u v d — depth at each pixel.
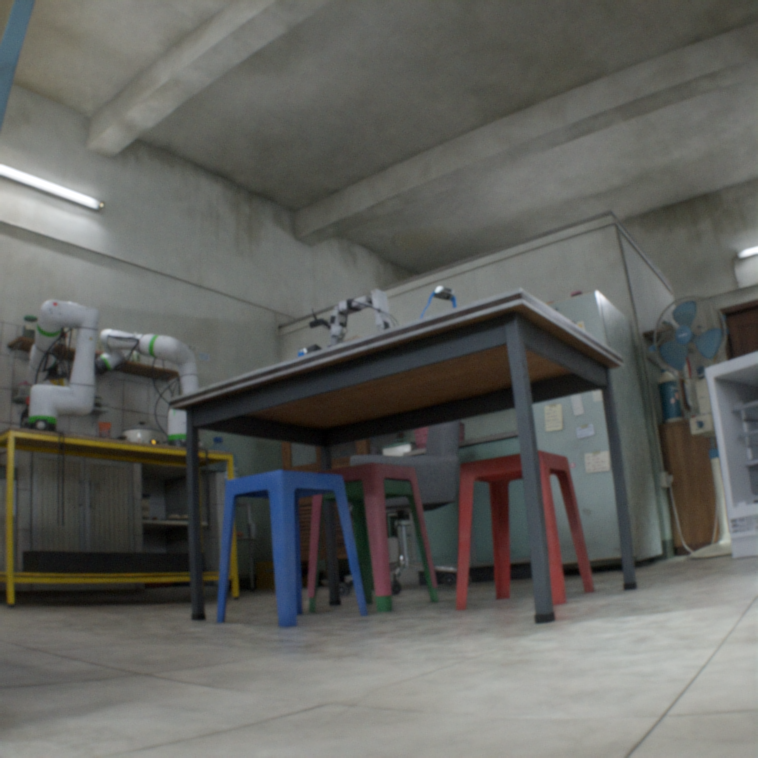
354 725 0.643
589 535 3.130
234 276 5.372
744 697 0.526
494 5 3.750
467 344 1.640
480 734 0.567
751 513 2.453
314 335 5.392
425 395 2.333
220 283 5.230
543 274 4.243
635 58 4.210
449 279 4.688
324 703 0.767
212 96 4.444
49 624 1.828
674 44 4.039
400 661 1.062
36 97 4.113
